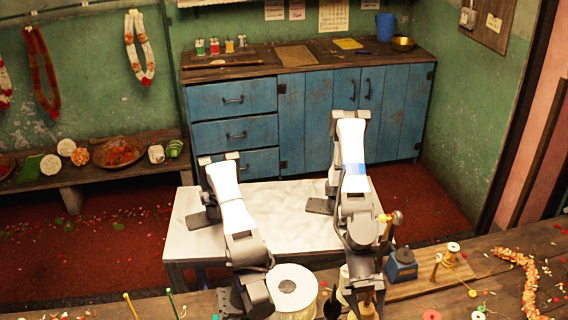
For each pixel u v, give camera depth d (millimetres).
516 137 1772
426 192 2549
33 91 2395
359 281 792
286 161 2537
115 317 1008
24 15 1914
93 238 2257
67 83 2425
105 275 2030
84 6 2192
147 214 2428
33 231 2298
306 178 2703
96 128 2644
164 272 2054
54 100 2230
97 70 2427
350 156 921
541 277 1070
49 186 2253
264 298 748
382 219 941
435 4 2319
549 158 1702
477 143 2144
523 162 1792
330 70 2253
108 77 2470
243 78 2602
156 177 2745
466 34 2060
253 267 778
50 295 1905
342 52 2390
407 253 1055
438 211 2396
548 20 1450
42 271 2037
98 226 2342
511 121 1786
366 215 804
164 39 2419
